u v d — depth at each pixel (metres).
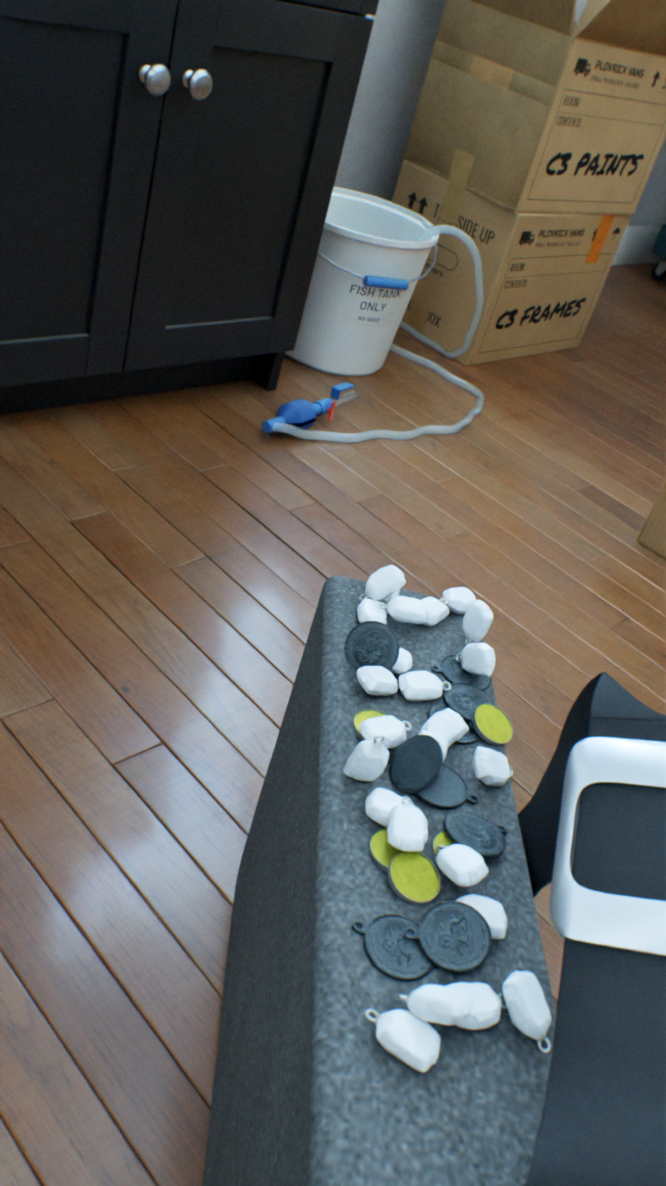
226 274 1.469
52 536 1.204
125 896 0.823
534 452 1.755
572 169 1.906
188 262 1.409
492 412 1.856
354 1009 0.423
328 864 0.485
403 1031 0.409
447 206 1.970
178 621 1.131
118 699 1.007
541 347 2.183
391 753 0.557
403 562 1.351
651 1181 0.350
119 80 1.191
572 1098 0.371
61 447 1.377
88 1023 0.729
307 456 1.533
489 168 1.884
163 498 1.334
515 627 1.289
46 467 1.326
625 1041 0.378
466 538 1.447
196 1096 0.705
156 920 0.812
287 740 0.701
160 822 0.894
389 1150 0.379
